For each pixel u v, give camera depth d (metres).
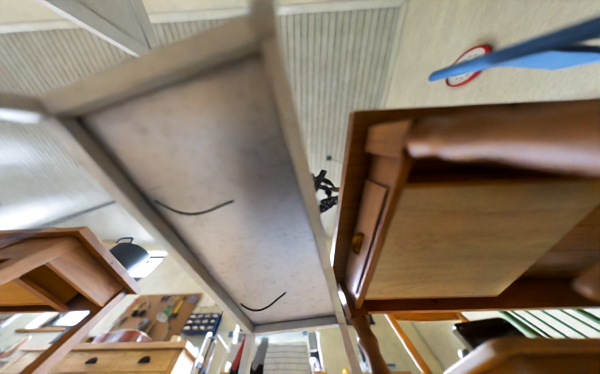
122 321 1.896
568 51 0.312
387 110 0.322
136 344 1.260
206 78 0.246
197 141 0.293
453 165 0.380
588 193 0.298
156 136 0.289
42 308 0.598
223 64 0.235
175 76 0.232
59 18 1.666
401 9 1.675
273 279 0.504
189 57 0.209
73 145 0.266
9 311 0.593
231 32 0.197
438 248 0.372
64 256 0.486
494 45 0.981
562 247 0.519
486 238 0.356
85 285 0.531
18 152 2.438
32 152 2.437
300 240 0.419
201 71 0.238
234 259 0.456
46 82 2.000
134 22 1.026
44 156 2.468
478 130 0.151
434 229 0.343
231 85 0.251
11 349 1.563
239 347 1.339
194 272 0.435
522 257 0.387
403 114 0.326
